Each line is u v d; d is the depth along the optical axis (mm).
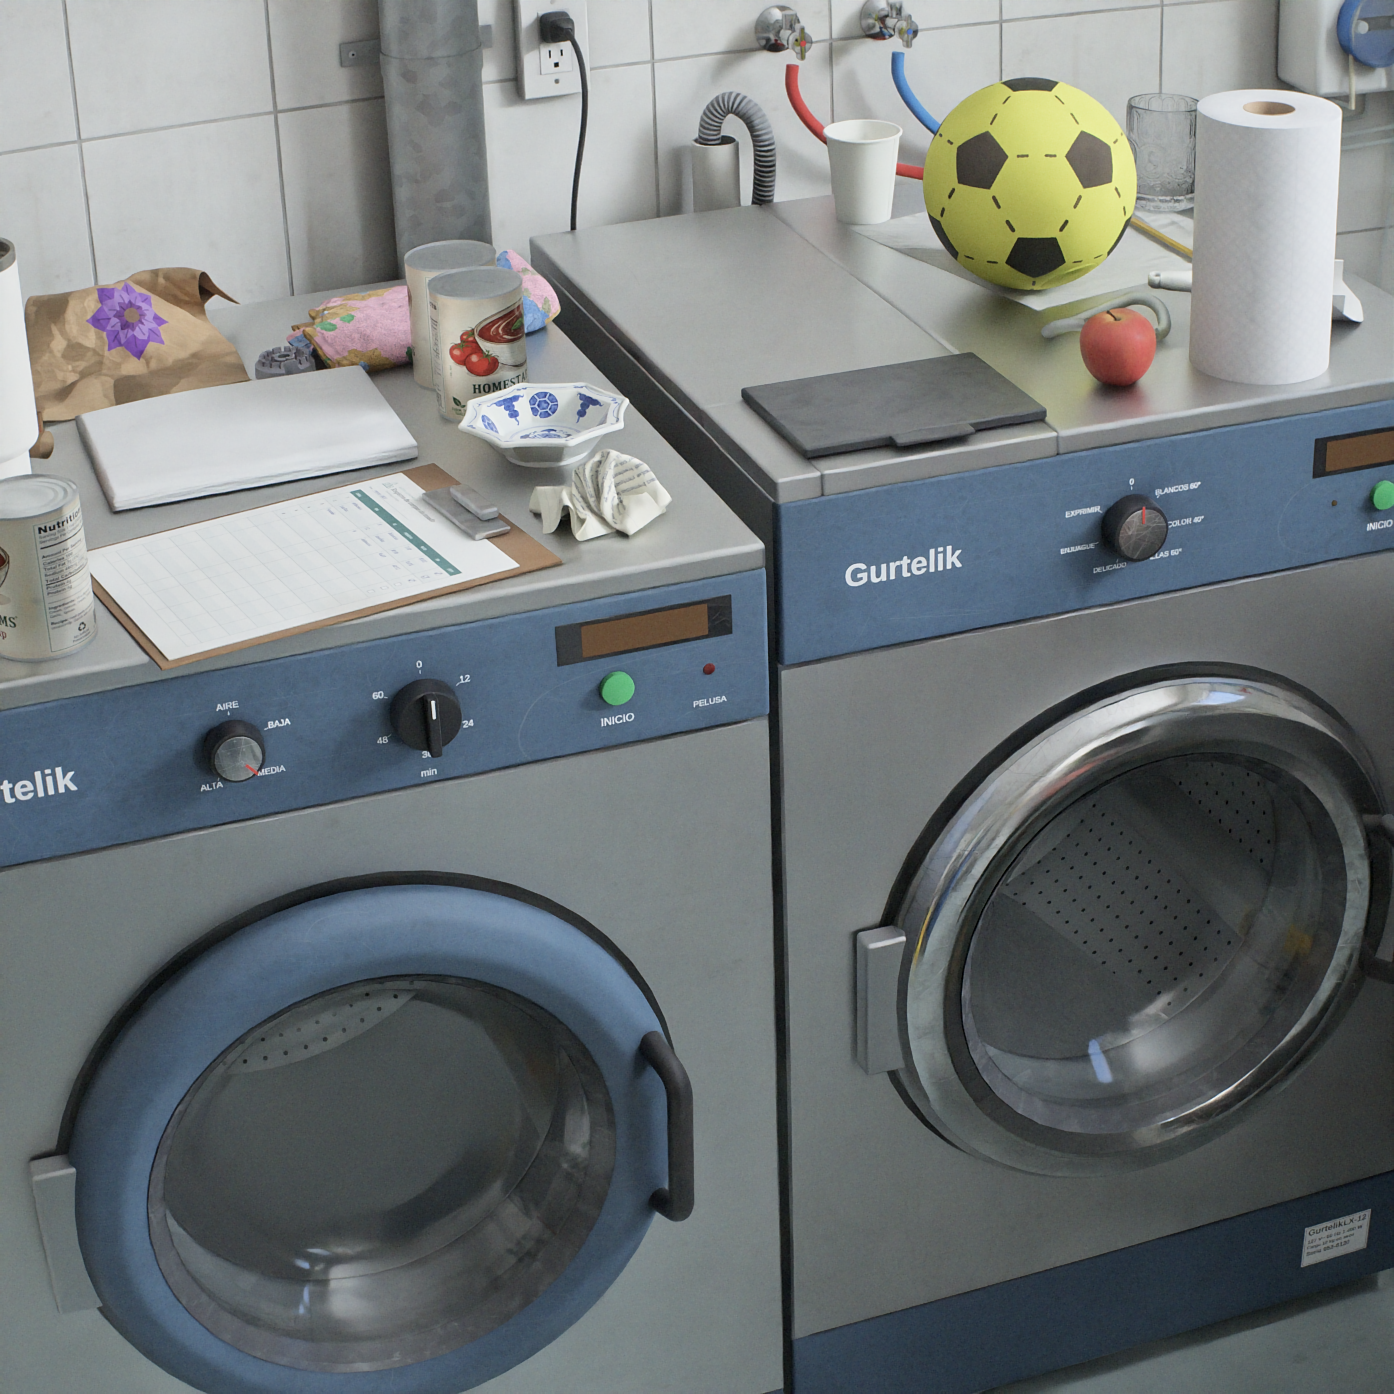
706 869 2218
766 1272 2428
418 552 2100
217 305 2804
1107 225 2500
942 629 2323
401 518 2158
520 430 2293
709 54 2866
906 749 2369
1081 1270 2722
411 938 2097
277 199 2776
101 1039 2103
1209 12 3039
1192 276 2383
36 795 1985
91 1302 2163
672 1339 2426
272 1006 2084
